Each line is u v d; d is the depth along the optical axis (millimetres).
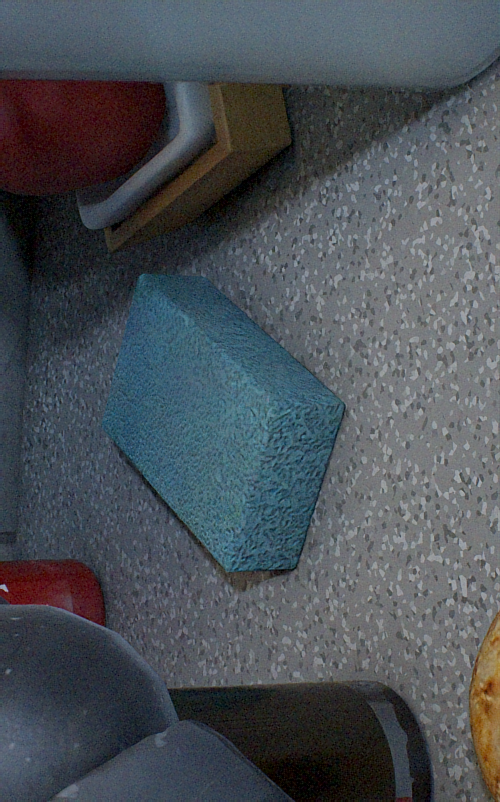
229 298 682
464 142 561
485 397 552
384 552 596
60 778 106
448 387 568
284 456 612
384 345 597
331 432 617
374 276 602
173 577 717
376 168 601
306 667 636
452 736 564
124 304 754
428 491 576
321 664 628
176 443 655
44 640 112
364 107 607
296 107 643
